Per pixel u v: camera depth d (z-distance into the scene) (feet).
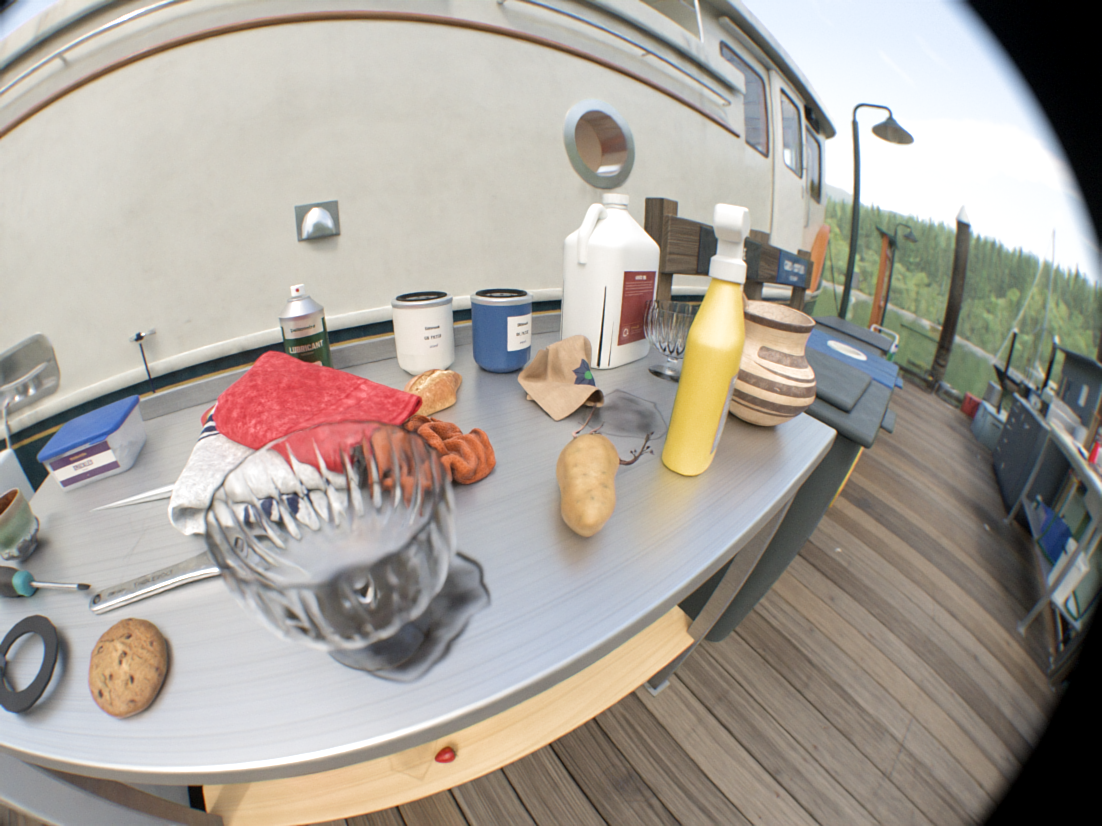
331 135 2.265
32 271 1.248
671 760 2.000
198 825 0.672
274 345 2.877
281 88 1.841
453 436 1.215
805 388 1.077
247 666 0.530
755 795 1.415
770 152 5.502
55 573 0.547
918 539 3.189
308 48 1.726
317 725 0.454
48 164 0.906
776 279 3.265
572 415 1.435
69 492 0.898
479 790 1.974
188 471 0.868
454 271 3.352
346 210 2.651
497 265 3.516
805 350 2.560
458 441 1.149
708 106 3.570
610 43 2.644
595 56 2.665
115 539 0.749
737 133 3.980
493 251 3.427
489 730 1.751
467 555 0.837
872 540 3.556
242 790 1.120
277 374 1.135
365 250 2.892
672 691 2.613
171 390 1.522
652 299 1.863
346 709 0.492
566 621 0.668
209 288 2.375
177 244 2.062
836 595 3.004
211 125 1.722
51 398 1.783
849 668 2.100
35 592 0.449
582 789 1.942
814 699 2.003
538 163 3.159
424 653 0.609
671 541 0.835
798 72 4.080
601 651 0.641
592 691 1.946
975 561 2.084
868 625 2.433
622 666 2.083
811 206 7.332
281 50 1.630
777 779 1.460
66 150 0.978
